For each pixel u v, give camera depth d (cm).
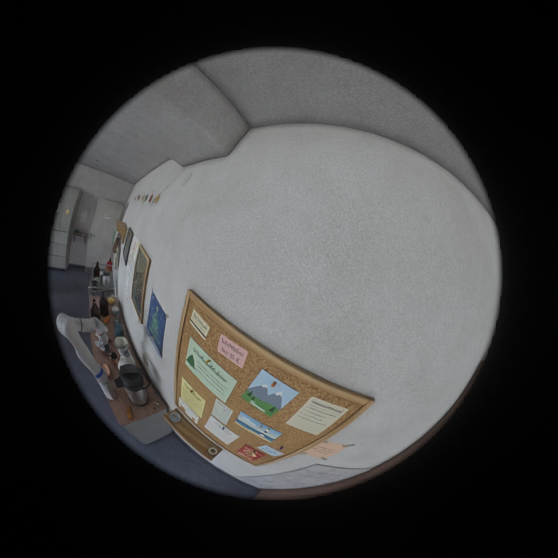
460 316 12.0
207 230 40.4
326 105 20.1
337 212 26.7
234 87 17.2
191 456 37.6
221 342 33.5
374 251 23.4
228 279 35.3
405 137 15.5
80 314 69.8
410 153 18.0
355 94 11.3
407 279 20.2
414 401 13.3
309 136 30.5
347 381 22.4
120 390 32.4
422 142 12.1
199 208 43.8
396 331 20.1
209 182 44.0
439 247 16.7
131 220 106.6
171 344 45.4
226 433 31.3
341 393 21.0
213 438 34.4
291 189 31.1
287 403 25.4
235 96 22.0
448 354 12.0
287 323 28.8
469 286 11.1
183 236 45.7
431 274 17.7
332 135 27.7
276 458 22.4
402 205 20.9
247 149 39.1
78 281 98.5
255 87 17.5
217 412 33.3
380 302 22.2
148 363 60.5
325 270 26.9
